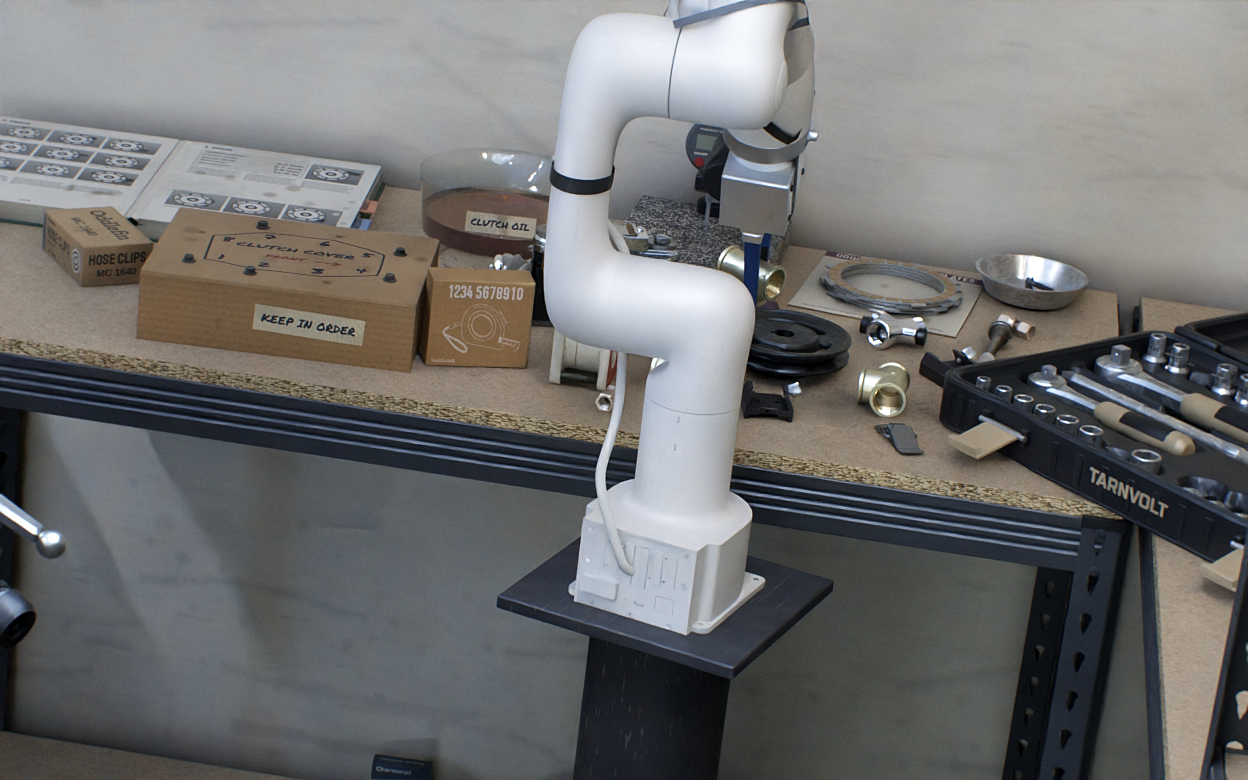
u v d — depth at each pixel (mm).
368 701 3695
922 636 3581
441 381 2942
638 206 3384
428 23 3416
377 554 3631
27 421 3631
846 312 3237
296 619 3672
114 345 2934
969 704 3602
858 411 2989
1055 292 3286
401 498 3605
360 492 3608
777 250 3313
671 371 2675
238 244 3027
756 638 2698
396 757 3649
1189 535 2759
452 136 3455
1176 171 3368
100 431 3623
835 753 3643
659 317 2653
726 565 2705
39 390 2937
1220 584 2668
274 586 3661
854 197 3421
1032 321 3282
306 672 3693
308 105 3463
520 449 2896
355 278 2975
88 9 3458
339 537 3630
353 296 2930
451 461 2909
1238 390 3036
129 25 3459
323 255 3024
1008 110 3369
